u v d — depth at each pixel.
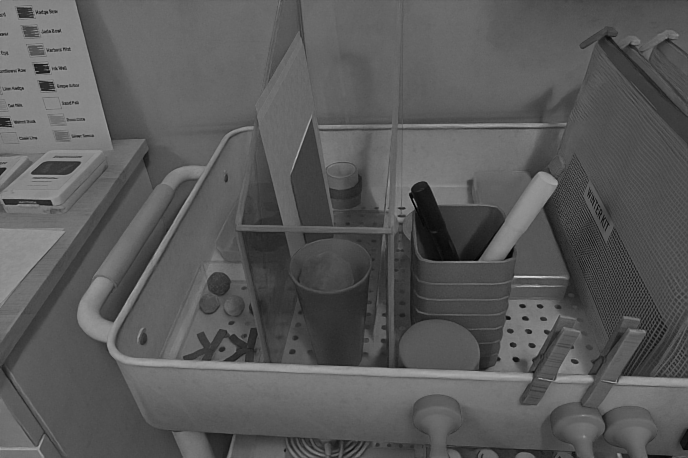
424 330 0.395
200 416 0.394
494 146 0.634
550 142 0.624
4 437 0.454
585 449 0.329
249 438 0.742
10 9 0.578
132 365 0.362
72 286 0.521
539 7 0.578
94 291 0.451
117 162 0.623
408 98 0.645
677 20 0.581
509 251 0.376
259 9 0.589
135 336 0.421
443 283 0.385
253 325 0.498
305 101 0.504
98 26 0.605
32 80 0.613
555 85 0.630
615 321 0.419
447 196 0.653
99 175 0.598
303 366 0.350
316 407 0.374
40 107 0.628
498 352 0.433
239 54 0.620
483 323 0.409
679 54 0.477
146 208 0.546
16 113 0.633
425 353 0.377
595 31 0.591
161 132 0.682
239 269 0.564
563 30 0.592
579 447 0.332
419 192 0.401
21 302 0.437
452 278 0.382
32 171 0.573
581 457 0.327
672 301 0.333
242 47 0.615
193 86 0.645
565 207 0.549
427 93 0.641
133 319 0.417
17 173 0.582
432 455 0.329
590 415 0.335
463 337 0.387
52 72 0.608
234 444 0.666
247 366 0.353
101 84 0.646
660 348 0.374
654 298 0.377
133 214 0.658
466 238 0.448
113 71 0.636
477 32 0.596
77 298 0.529
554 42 0.600
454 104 0.647
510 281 0.384
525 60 0.613
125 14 0.596
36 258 0.482
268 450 0.747
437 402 0.347
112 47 0.619
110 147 0.648
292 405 0.375
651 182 0.404
